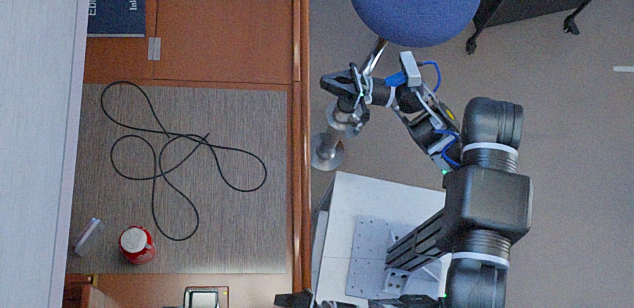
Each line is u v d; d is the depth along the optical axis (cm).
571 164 260.0
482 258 119.6
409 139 255.3
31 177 71.8
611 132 265.5
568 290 246.5
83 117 156.4
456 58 266.8
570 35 275.2
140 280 148.3
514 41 271.7
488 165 124.6
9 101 64.3
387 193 199.0
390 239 191.5
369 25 205.1
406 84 146.5
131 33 161.4
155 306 147.2
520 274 246.0
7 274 65.2
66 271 146.8
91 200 151.5
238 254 151.9
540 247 249.7
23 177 69.1
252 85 163.5
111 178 153.3
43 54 75.2
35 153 73.0
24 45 68.5
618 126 266.6
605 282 248.9
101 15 161.8
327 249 192.5
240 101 161.7
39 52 73.7
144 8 163.5
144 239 138.8
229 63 164.3
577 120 265.3
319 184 246.6
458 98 262.2
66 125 86.2
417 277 191.5
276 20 168.9
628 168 262.2
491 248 120.1
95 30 160.6
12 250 66.4
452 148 146.8
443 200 200.4
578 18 277.8
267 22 168.4
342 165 249.5
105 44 162.0
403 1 201.1
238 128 159.8
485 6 245.9
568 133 263.4
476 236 121.0
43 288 77.9
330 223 194.6
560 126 263.8
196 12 167.0
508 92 265.3
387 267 188.2
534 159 258.9
